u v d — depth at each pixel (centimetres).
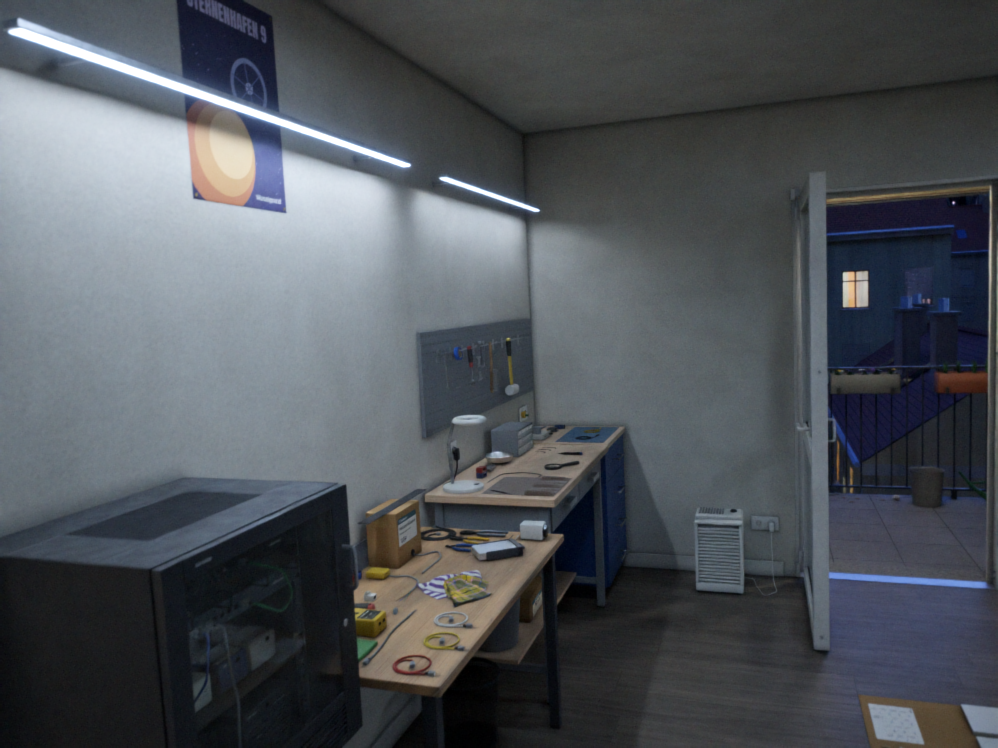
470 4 269.2
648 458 478.8
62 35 148.4
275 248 235.8
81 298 168.4
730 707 318.0
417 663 201.9
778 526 456.9
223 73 213.9
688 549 476.7
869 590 432.1
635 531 486.3
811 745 288.9
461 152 383.6
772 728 301.3
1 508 150.0
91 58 157.9
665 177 457.8
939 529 531.8
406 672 196.1
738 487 463.0
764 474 457.4
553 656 305.3
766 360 450.3
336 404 268.0
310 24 256.1
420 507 331.9
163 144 192.2
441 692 189.8
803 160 432.7
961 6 294.8
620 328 475.9
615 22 293.9
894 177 419.1
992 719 296.7
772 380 450.4
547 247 485.4
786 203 437.9
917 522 549.6
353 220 281.1
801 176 433.9
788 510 455.1
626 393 478.9
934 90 408.7
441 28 291.3
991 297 416.7
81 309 168.3
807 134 430.7
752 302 449.4
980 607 402.7
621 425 482.1
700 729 303.0
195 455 201.3
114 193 177.4
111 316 176.1
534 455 404.3
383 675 196.2
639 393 476.3
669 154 455.7
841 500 615.0
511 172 460.0
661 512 479.7
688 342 463.5
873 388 596.4
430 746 195.5
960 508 578.1
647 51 330.9
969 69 384.2
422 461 334.5
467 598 242.7
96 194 172.6
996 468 420.1
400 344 316.0
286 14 243.1
